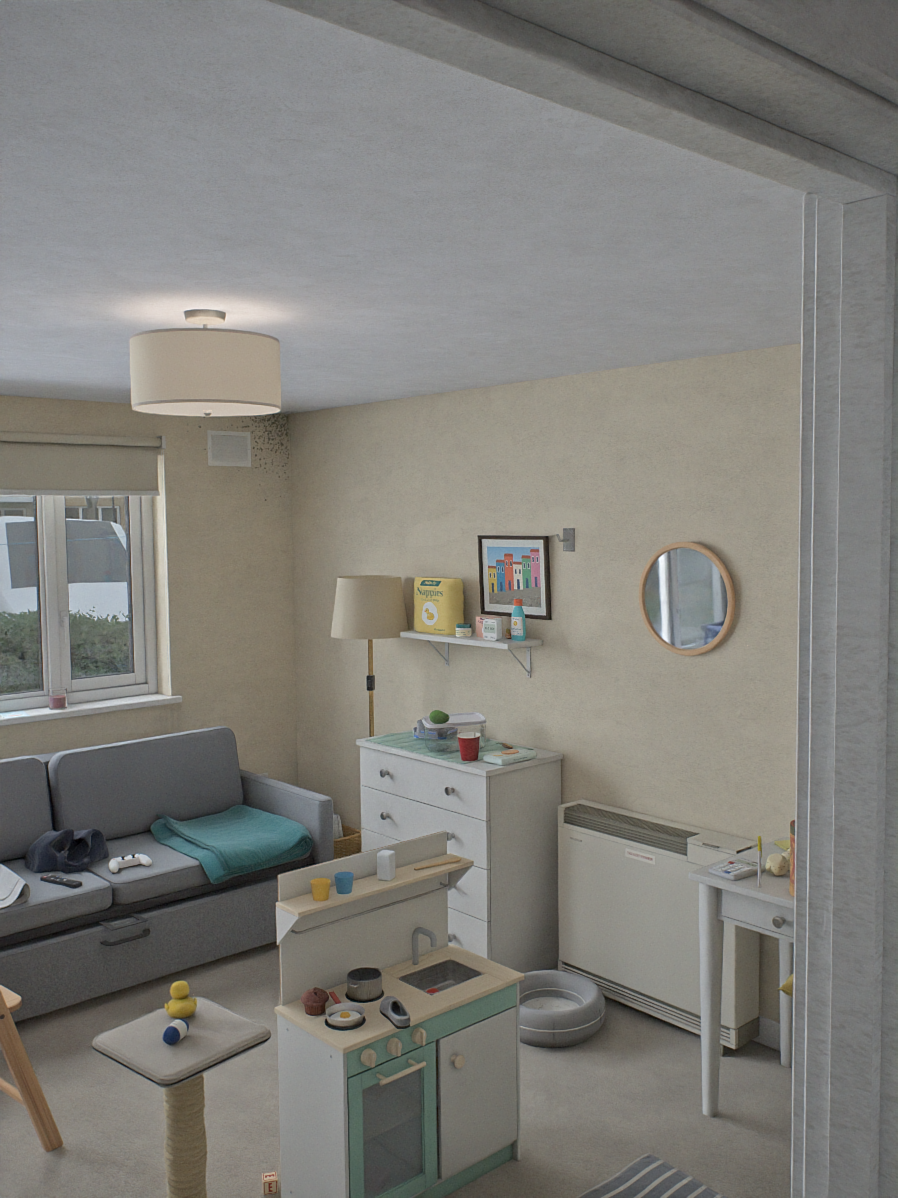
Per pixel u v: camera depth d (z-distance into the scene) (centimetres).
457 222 199.7
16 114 144.4
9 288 252.2
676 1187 290.8
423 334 322.0
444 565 479.1
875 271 67.1
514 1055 301.9
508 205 189.2
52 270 234.5
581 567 419.9
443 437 474.9
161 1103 337.3
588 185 178.2
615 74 49.3
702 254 226.4
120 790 467.0
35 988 386.3
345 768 543.2
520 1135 317.8
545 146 159.1
